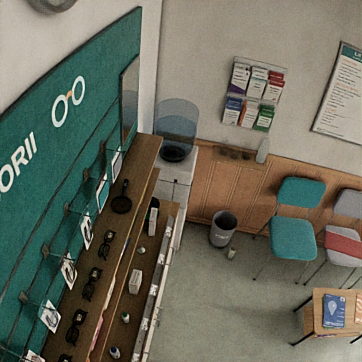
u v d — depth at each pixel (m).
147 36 1.454
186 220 2.907
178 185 2.047
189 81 1.921
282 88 1.753
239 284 2.461
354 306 1.883
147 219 1.871
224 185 2.513
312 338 2.092
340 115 1.829
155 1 1.415
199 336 2.104
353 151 2.004
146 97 1.781
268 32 1.577
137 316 1.427
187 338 2.086
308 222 2.428
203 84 1.917
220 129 2.138
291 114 1.930
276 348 2.041
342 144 1.990
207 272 2.524
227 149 2.218
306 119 1.928
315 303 1.918
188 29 1.669
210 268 2.554
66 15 0.627
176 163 2.005
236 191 2.535
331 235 2.334
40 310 0.640
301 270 2.594
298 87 1.781
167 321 2.175
